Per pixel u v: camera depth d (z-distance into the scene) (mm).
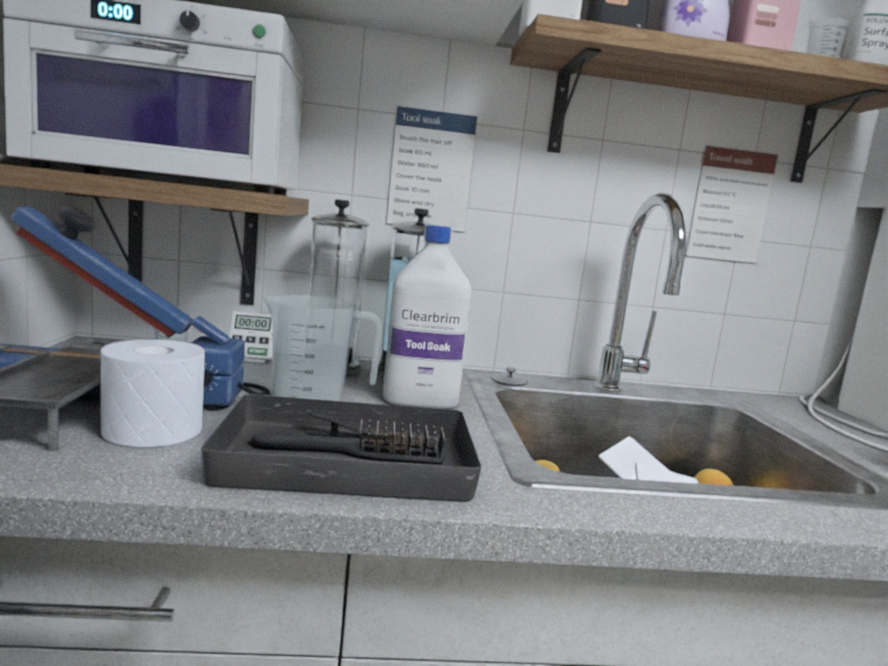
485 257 1172
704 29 996
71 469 617
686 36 930
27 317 978
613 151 1153
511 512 629
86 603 623
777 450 1015
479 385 1088
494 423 887
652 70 1040
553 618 673
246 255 1128
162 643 639
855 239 1230
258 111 864
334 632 654
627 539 617
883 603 707
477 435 842
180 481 617
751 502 719
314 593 643
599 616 678
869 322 1157
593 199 1168
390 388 928
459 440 782
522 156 1141
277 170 900
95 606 584
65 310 1092
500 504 644
